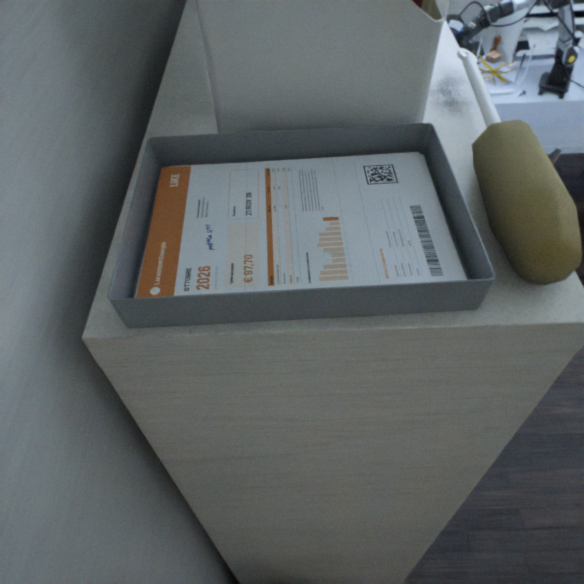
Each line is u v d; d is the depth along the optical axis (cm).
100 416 54.6
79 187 51.3
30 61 42.6
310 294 41.1
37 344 42.1
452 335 44.3
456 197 48.9
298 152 57.9
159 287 45.3
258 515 86.5
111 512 56.8
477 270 44.3
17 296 39.4
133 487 64.3
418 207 51.2
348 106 56.8
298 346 45.3
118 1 64.9
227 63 53.2
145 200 52.4
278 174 55.5
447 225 50.9
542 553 171.7
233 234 49.5
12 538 37.6
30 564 39.9
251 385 50.8
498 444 63.9
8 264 38.3
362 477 72.6
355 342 44.9
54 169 46.1
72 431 47.9
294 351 45.9
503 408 55.9
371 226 49.6
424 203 51.5
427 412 56.4
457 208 48.7
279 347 45.3
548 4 192.7
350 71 53.6
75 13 51.8
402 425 58.9
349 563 118.6
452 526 178.2
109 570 55.7
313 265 46.4
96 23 57.3
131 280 46.3
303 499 80.0
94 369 53.5
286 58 52.7
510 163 47.5
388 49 51.8
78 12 52.5
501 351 46.5
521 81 229.3
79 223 51.0
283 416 56.5
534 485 186.5
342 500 80.8
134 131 69.6
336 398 53.3
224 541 100.1
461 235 47.8
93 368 53.2
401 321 43.8
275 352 46.0
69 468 47.1
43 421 42.7
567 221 42.6
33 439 41.0
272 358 46.8
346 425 58.7
